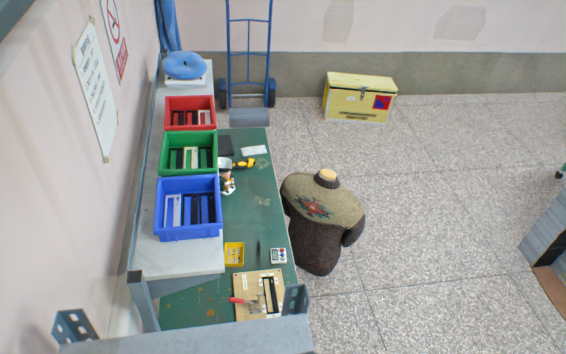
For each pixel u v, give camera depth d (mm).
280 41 3426
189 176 1087
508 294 2389
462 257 2568
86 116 870
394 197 2930
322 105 3778
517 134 3715
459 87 4134
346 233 2134
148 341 532
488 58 3938
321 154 3231
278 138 3340
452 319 2232
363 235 2632
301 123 3535
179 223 1024
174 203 1074
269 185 1771
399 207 2857
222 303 1328
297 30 3382
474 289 2393
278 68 3601
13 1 643
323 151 3263
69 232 733
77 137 805
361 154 3278
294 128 3468
